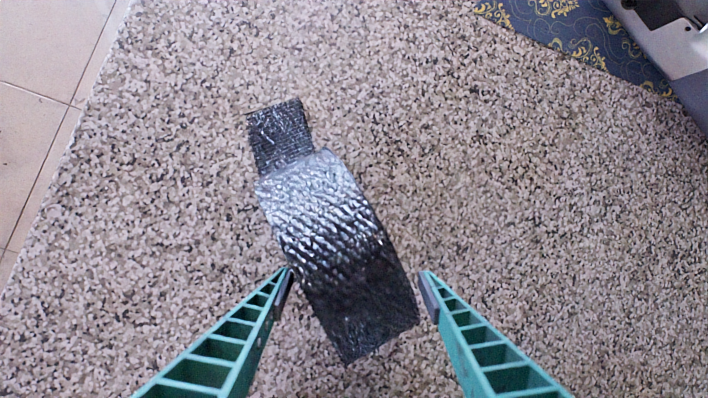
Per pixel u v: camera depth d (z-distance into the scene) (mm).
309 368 209
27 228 971
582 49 247
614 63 250
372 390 214
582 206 241
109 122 200
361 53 224
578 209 241
